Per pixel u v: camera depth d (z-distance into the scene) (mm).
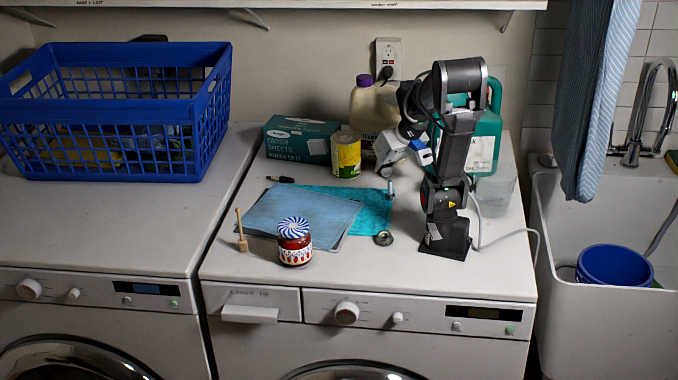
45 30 1956
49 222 1504
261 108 1996
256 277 1314
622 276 1719
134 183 1636
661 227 1861
